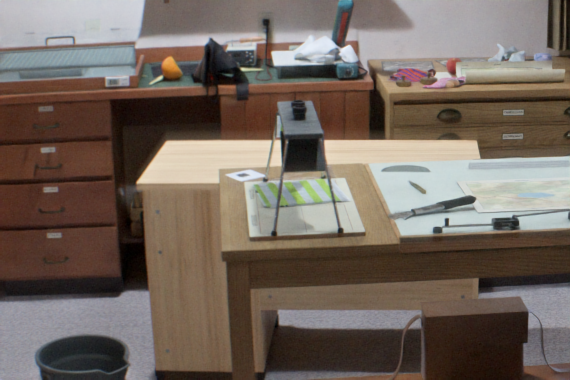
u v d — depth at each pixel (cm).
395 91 514.4
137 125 556.9
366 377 405.8
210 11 556.5
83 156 500.6
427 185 377.3
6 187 494.9
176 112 560.2
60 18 538.4
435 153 473.1
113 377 383.7
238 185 370.4
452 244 329.8
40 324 487.5
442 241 329.0
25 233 502.3
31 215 501.0
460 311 396.7
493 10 590.8
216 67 506.8
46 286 517.9
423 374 402.7
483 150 533.5
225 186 368.9
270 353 475.8
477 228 339.6
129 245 574.4
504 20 593.5
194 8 554.2
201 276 434.4
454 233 330.3
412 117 521.1
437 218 346.8
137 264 562.5
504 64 553.3
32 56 516.3
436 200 362.9
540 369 418.0
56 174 499.4
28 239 503.4
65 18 539.1
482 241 331.7
